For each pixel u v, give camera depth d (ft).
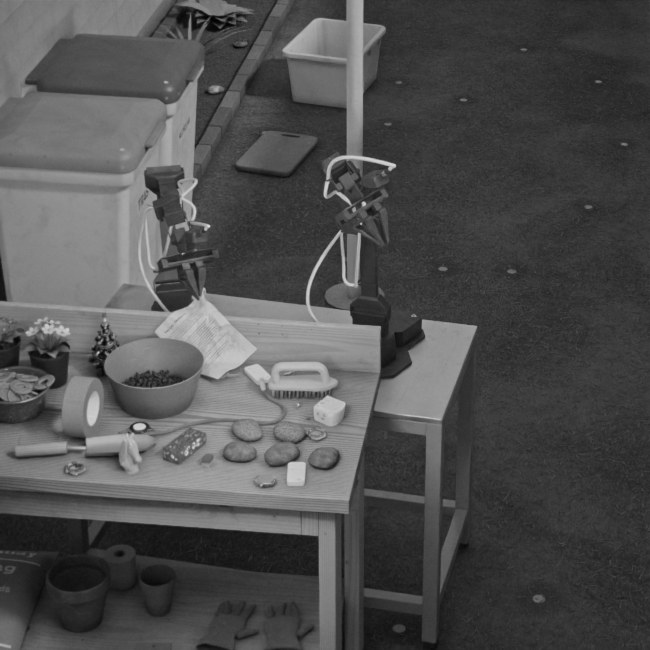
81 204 17.184
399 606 14.701
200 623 13.925
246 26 28.495
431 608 14.640
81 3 24.128
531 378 18.943
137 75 18.696
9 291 17.748
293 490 12.204
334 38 26.868
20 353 13.764
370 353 13.607
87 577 13.955
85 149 16.938
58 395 13.222
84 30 24.342
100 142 17.045
